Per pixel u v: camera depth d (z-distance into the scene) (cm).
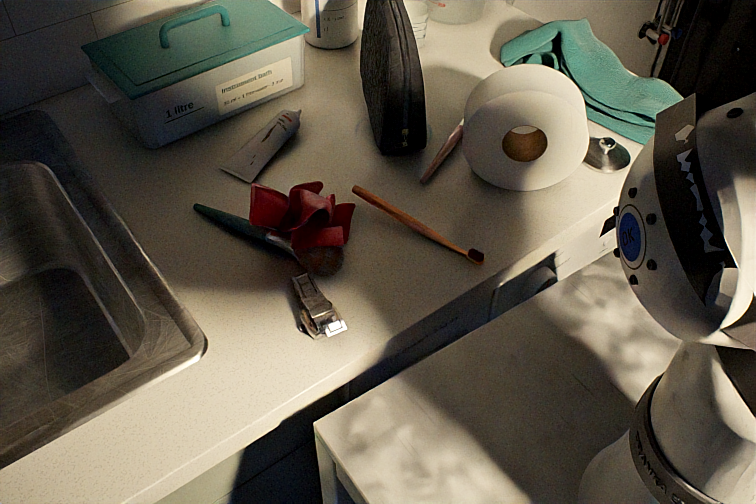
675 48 197.9
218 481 72.1
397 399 61.5
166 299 70.7
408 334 70.1
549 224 79.7
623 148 88.6
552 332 66.8
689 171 26.1
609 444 58.7
